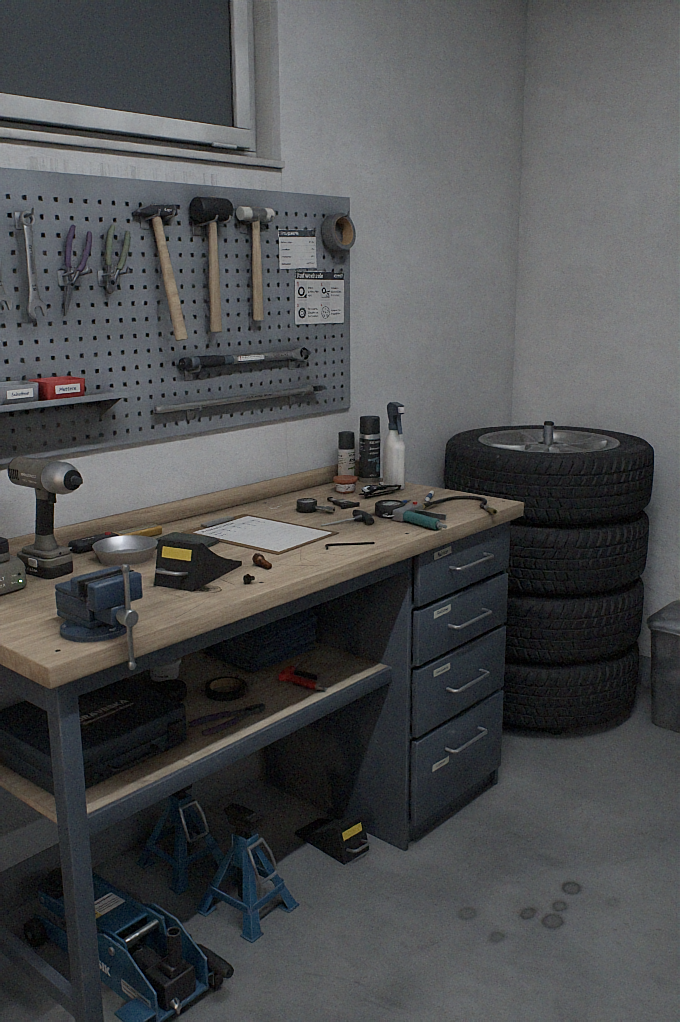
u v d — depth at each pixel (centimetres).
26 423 208.1
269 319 258.6
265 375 260.8
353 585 215.1
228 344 250.7
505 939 216.7
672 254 312.4
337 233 273.5
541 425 343.1
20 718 196.1
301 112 257.2
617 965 208.2
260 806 271.9
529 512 288.6
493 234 336.5
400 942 215.9
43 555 196.1
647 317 322.1
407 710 240.0
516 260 350.6
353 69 269.8
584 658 299.4
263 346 258.5
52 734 161.7
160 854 239.8
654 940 216.0
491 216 333.7
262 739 207.4
